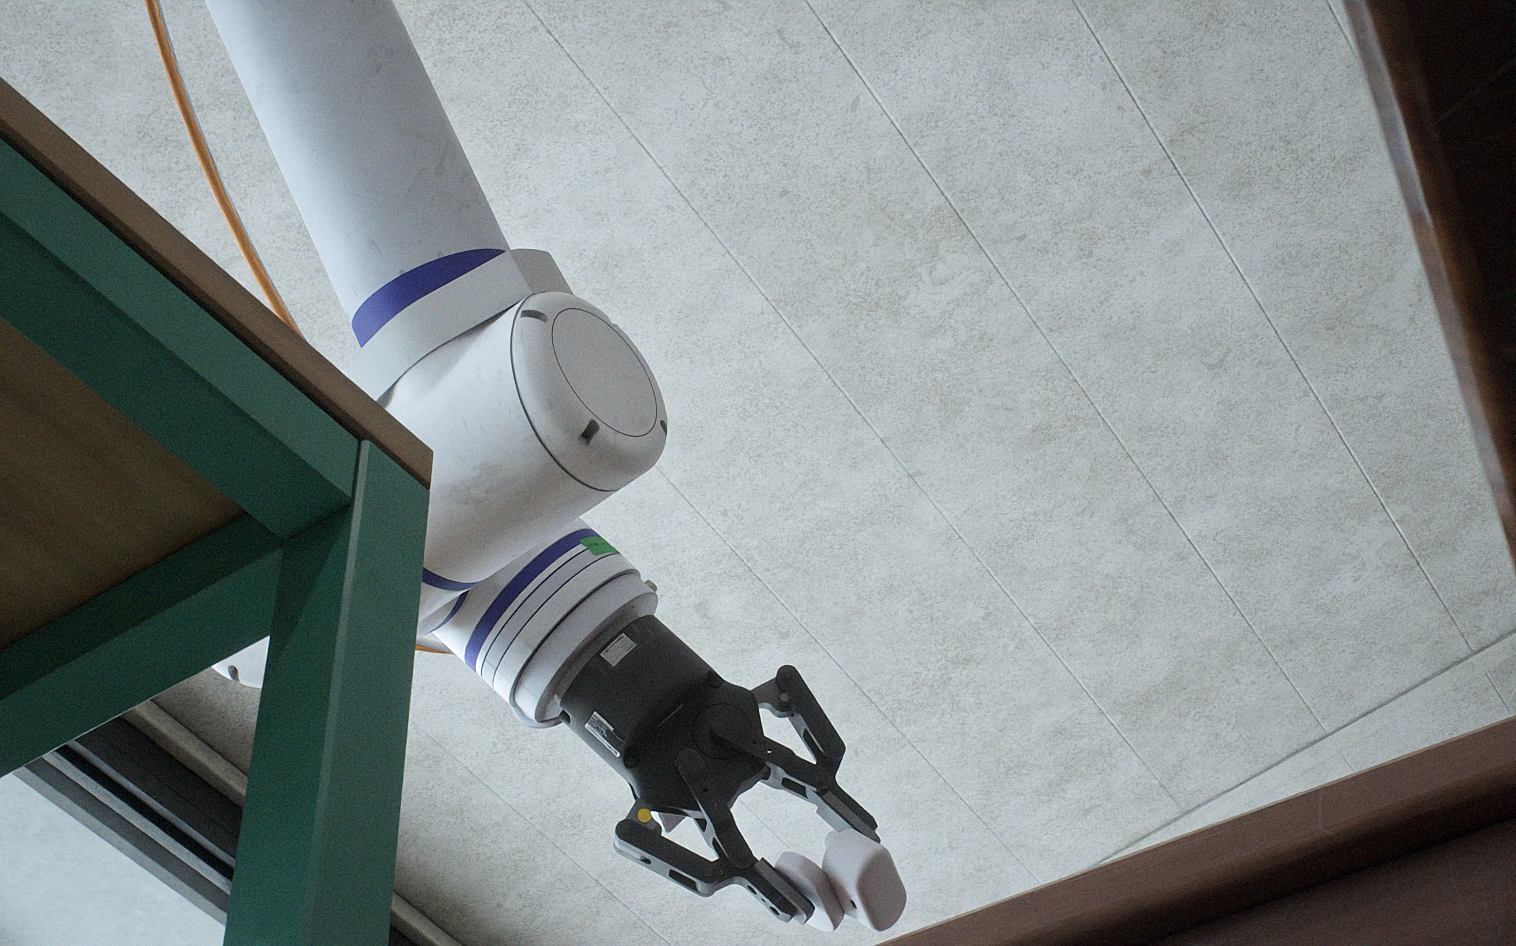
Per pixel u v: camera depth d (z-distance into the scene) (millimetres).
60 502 647
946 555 3299
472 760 3357
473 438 1088
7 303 562
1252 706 3625
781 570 3253
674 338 2974
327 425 621
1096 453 3238
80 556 662
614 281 2902
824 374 3058
